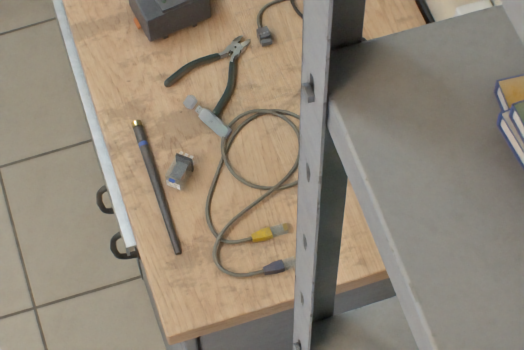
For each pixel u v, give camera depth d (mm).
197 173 1544
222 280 1474
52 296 2418
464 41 693
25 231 2487
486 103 673
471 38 694
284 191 1531
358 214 1515
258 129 1574
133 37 1644
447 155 658
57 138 2591
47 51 2698
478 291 620
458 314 614
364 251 1491
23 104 2632
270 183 1536
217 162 1551
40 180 2543
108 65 1623
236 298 1463
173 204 1523
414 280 623
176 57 1627
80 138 2590
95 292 2422
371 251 1491
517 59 687
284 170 1545
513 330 609
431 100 675
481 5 1417
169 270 1481
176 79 1604
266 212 1517
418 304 617
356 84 680
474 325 611
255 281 1473
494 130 665
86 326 2387
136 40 1641
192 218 1514
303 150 772
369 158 657
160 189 1523
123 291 2422
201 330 1455
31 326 2387
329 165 814
